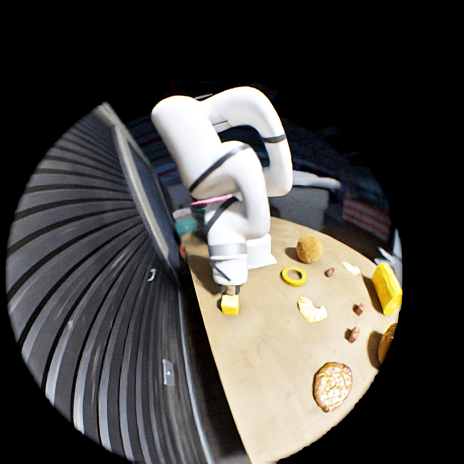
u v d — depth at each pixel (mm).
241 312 247
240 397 115
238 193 253
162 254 1162
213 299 301
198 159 107
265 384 119
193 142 89
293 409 64
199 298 318
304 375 101
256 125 79
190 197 8682
